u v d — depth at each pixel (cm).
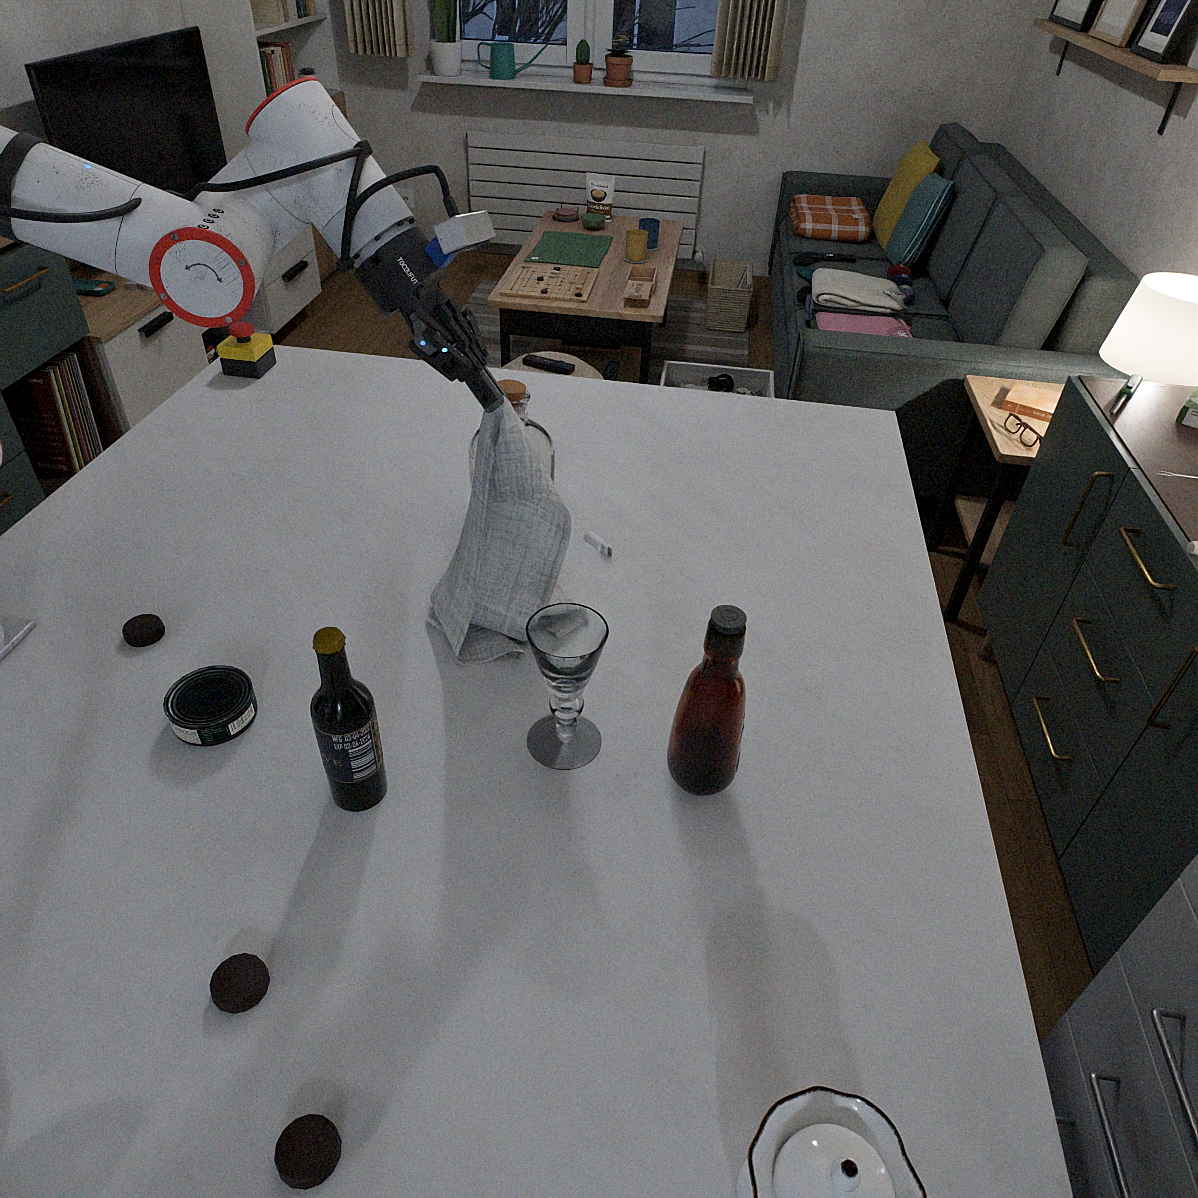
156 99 295.8
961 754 88.6
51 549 110.1
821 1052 65.1
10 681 91.9
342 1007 66.5
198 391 145.2
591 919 73.0
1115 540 154.8
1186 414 165.4
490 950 70.5
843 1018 67.2
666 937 71.9
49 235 65.8
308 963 69.1
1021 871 177.8
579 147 405.5
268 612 102.1
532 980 68.7
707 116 396.0
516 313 296.8
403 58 399.8
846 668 98.0
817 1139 52.6
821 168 402.2
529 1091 62.3
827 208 372.4
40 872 74.5
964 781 85.9
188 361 293.3
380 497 122.0
